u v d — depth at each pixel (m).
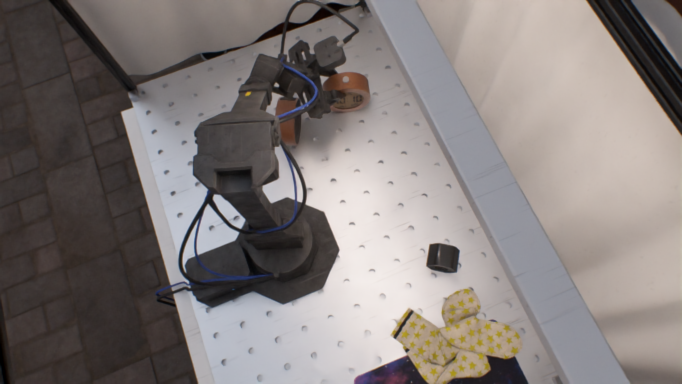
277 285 0.965
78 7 0.927
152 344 1.655
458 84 0.394
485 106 0.820
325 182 1.040
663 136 0.470
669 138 0.464
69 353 1.657
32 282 1.740
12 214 1.826
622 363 0.707
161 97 1.122
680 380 0.614
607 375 0.321
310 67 0.897
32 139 1.925
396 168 1.044
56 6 0.848
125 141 1.901
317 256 0.980
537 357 0.921
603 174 0.577
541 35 0.615
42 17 2.105
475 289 0.957
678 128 0.409
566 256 0.759
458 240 0.989
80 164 1.877
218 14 1.048
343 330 0.942
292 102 0.996
